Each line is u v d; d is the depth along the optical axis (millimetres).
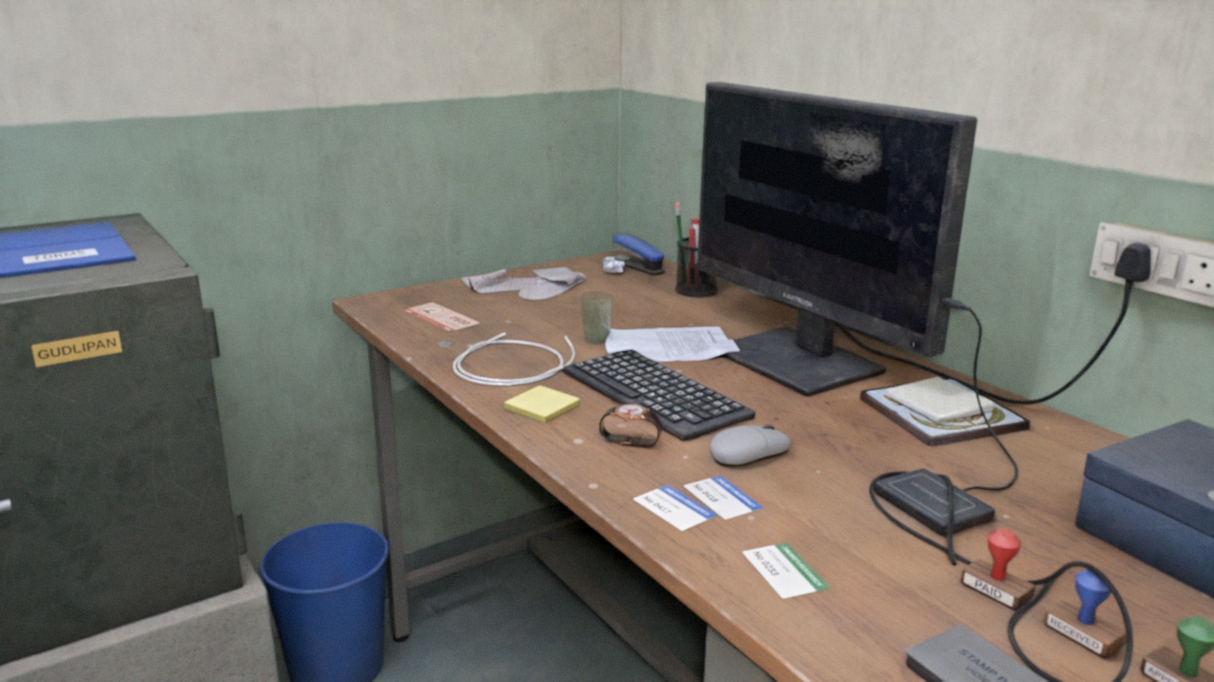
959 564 1010
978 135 1417
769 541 1046
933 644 864
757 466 1205
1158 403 1273
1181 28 1167
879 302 1355
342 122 1824
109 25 1572
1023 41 1334
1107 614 935
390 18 1817
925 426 1288
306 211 1836
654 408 1323
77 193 1617
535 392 1387
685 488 1152
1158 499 990
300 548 1972
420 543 2208
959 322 1506
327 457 2013
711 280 1936
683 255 1818
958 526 1059
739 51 1802
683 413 1309
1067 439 1283
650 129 2077
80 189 1617
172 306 1344
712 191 1612
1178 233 1212
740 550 1029
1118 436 1293
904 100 1514
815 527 1073
